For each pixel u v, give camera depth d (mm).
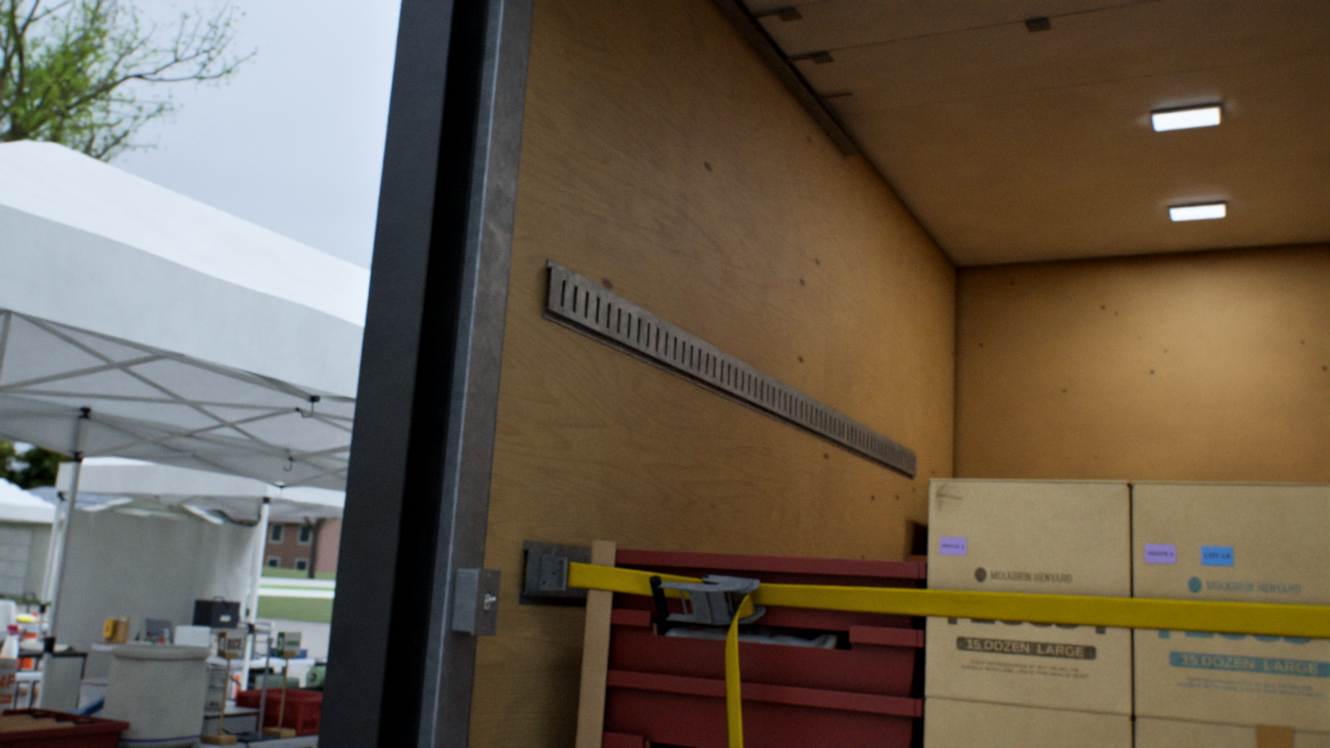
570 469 2557
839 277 4314
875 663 2090
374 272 2080
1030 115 4193
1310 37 3516
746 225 3512
